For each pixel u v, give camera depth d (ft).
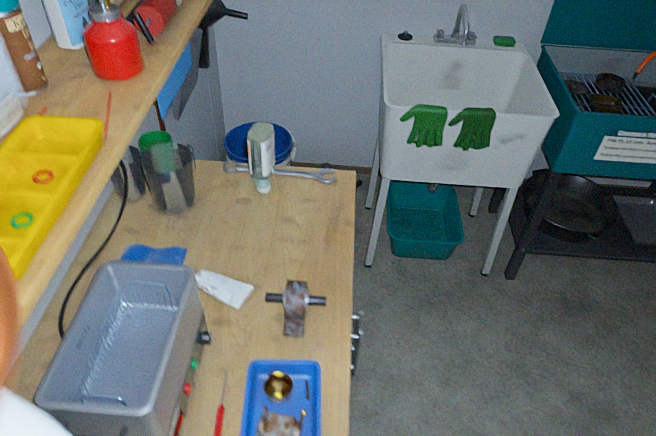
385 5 6.778
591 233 7.021
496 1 6.659
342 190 4.360
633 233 7.474
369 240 7.345
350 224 4.064
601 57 6.837
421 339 6.786
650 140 5.785
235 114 8.072
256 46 7.277
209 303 3.452
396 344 6.714
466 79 7.041
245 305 3.453
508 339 6.846
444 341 6.779
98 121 2.333
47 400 2.240
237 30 7.133
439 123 5.672
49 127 2.355
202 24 5.835
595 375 6.511
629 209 7.858
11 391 2.945
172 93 3.958
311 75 7.534
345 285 3.615
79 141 2.385
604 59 6.854
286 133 7.799
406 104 7.335
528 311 7.197
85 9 3.056
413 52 6.840
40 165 2.198
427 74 7.027
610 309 7.286
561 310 7.235
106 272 2.819
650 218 7.729
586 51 6.794
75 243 3.702
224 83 7.710
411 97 7.261
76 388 2.461
